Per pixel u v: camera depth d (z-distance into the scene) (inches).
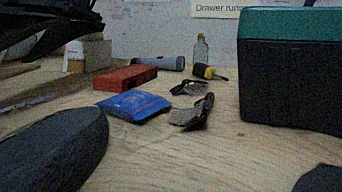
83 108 8.72
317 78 9.44
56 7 12.72
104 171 7.49
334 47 9.36
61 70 19.51
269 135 9.02
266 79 9.90
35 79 17.74
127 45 25.21
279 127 9.68
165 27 24.25
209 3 23.12
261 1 21.92
